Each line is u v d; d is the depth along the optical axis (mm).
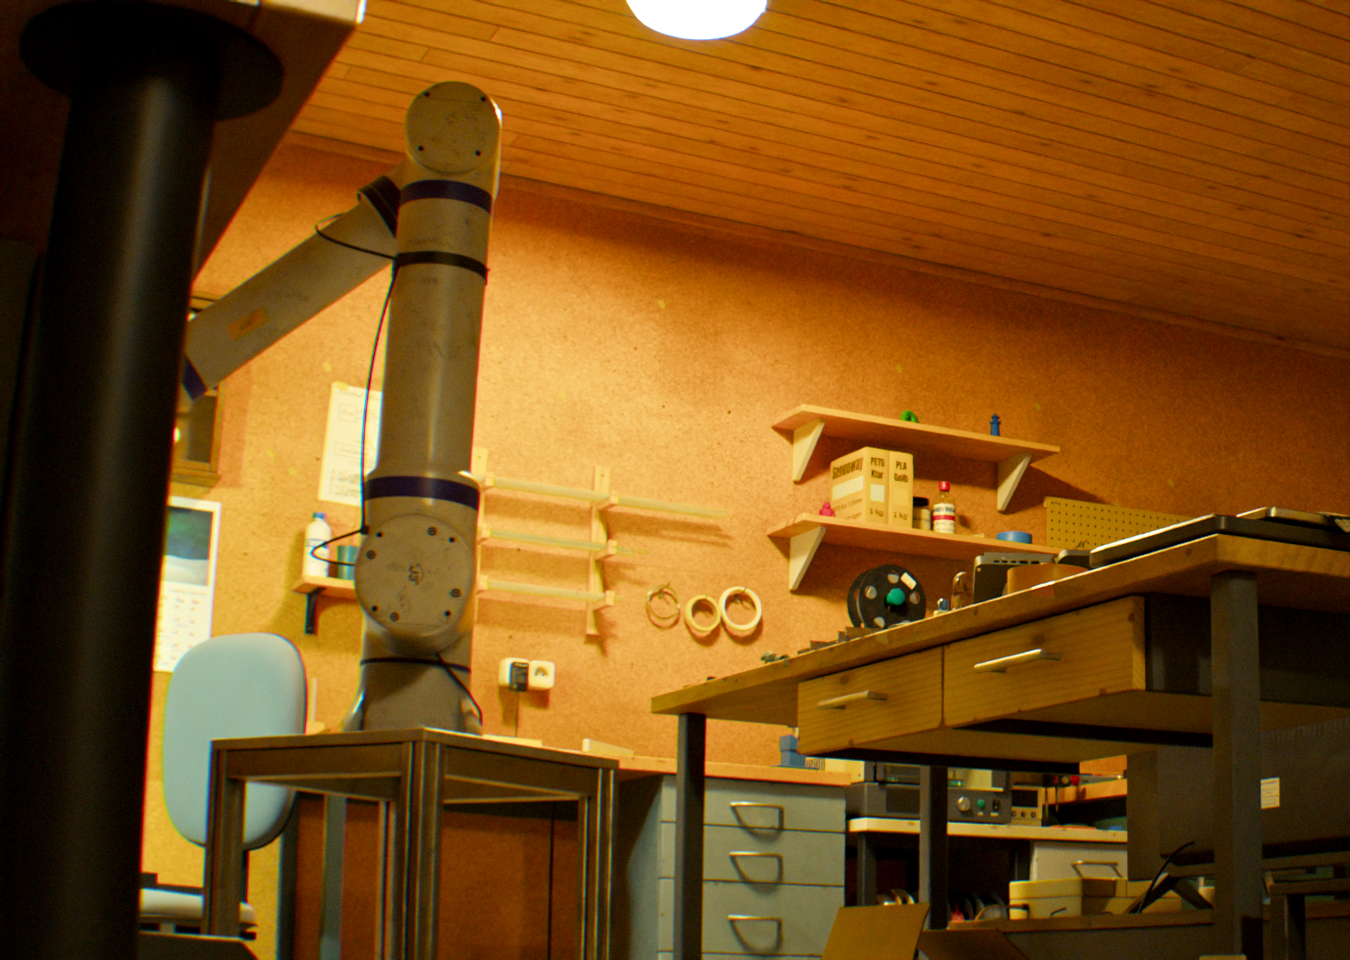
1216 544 2271
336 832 4221
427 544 2550
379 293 5114
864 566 5752
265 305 2740
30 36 726
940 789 3778
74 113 731
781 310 5787
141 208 720
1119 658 2436
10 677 668
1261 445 6675
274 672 4055
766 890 4759
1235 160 5350
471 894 4893
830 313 5876
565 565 5246
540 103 4933
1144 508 6351
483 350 5247
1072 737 2868
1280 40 4663
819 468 5742
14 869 647
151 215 722
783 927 4761
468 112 2723
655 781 4716
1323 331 6749
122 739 678
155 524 708
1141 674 2415
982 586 3065
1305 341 6859
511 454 5228
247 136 839
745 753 5413
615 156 5268
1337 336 6801
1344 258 6076
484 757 2546
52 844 651
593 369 5416
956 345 6096
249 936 3825
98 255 709
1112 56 4741
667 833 4653
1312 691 2540
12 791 655
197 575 4677
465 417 2657
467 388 2667
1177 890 3553
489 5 4416
